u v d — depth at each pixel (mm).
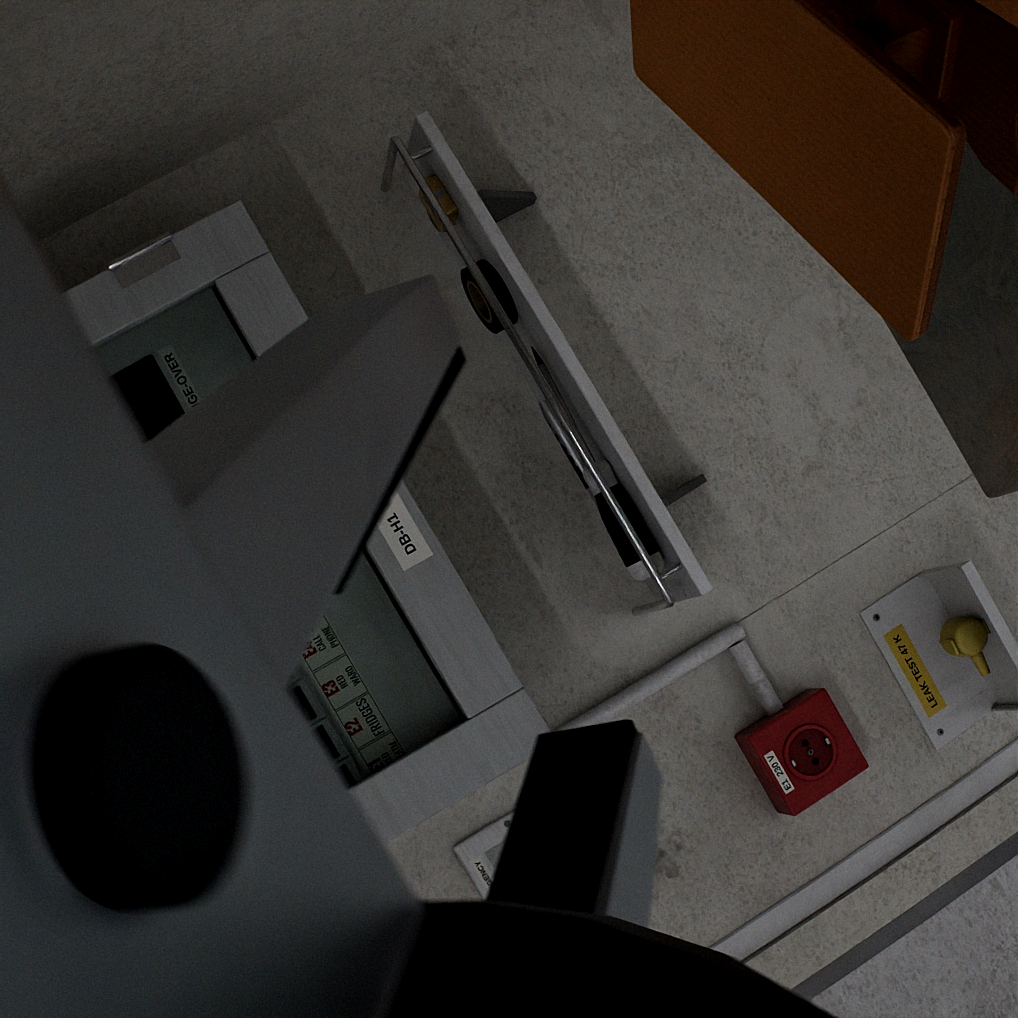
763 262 1356
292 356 102
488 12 1331
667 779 1281
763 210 1362
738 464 1327
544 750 134
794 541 1326
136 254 1114
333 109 1313
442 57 1335
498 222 1322
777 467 1332
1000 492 492
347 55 1250
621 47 1363
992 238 417
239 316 1126
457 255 1294
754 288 1351
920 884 1291
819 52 329
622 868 121
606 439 1180
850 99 328
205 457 83
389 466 98
